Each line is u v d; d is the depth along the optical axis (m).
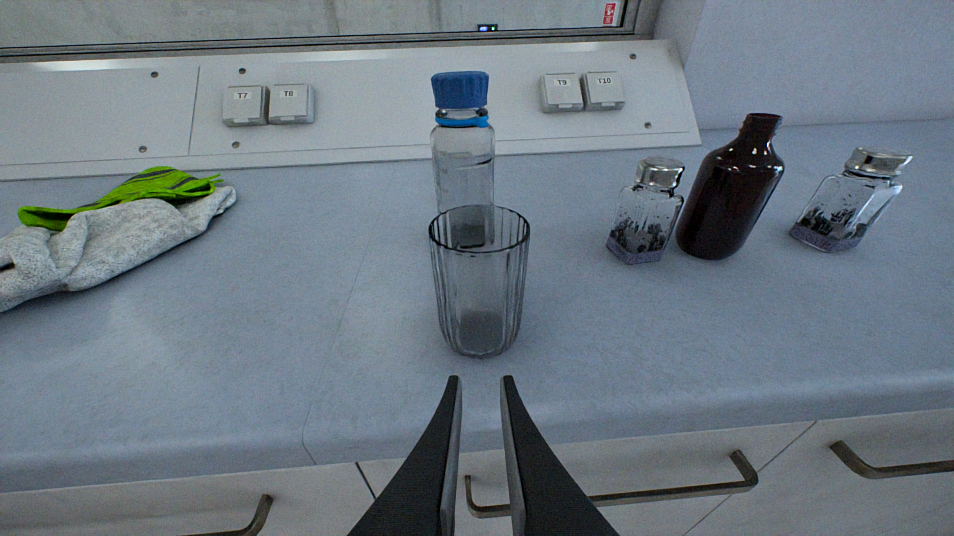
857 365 0.226
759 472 0.379
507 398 0.098
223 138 0.637
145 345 0.260
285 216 0.449
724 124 0.781
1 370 0.244
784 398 0.213
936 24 0.688
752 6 0.647
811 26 0.674
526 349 0.246
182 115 0.645
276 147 0.636
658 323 0.265
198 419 0.207
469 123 0.293
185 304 0.301
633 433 0.222
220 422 0.205
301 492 0.320
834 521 0.538
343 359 0.243
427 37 0.778
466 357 0.242
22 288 0.278
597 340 0.252
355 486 0.321
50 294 0.319
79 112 0.640
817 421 0.312
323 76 0.673
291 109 0.628
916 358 0.230
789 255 0.338
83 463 0.194
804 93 0.752
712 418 0.218
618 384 0.220
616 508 0.417
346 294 0.306
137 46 0.747
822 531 0.572
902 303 0.275
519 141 0.656
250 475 0.291
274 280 0.328
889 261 0.325
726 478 0.383
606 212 0.432
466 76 0.273
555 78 0.661
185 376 0.235
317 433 0.200
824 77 0.735
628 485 0.373
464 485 0.338
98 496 0.294
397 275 0.329
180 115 0.644
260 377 0.232
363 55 0.689
